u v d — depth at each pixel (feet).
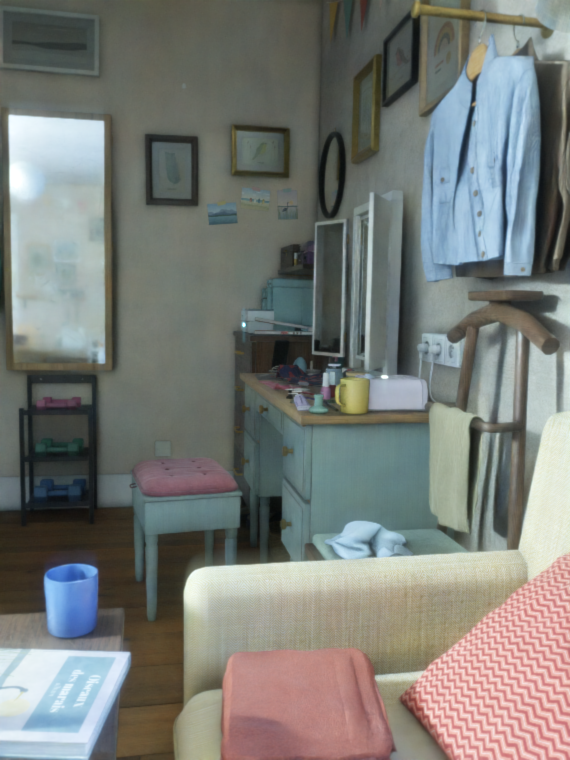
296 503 6.445
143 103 11.248
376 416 6.129
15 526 10.654
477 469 5.040
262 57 11.533
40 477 11.530
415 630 3.966
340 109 10.545
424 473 6.347
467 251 5.070
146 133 11.306
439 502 5.265
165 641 7.087
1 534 10.270
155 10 11.130
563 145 4.383
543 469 4.097
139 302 11.572
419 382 6.363
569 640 2.919
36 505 10.657
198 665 3.755
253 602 3.759
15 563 9.133
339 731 2.922
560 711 2.679
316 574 3.867
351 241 10.003
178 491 7.435
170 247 11.574
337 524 6.236
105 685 2.987
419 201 7.526
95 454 11.552
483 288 6.109
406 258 7.905
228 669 3.417
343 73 10.381
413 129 7.687
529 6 5.354
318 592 3.831
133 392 11.710
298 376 9.011
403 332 8.002
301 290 11.347
